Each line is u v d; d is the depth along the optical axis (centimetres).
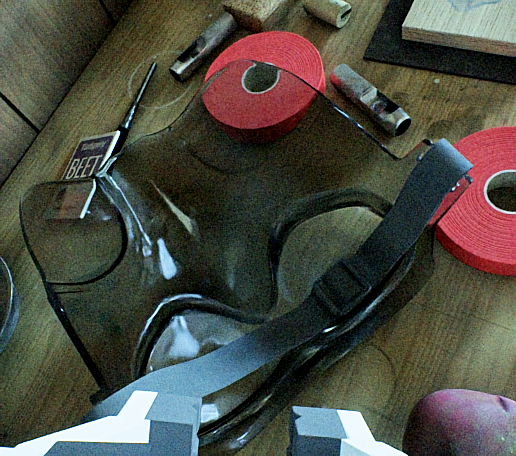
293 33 60.2
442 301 43.3
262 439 42.6
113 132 57.5
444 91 51.5
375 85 54.1
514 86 49.7
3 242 58.9
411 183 35.0
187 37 64.7
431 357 41.7
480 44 51.0
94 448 6.3
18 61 59.2
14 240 58.6
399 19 56.3
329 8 56.9
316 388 43.1
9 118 60.7
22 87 60.8
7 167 62.8
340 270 38.7
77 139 62.5
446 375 40.9
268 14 59.4
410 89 52.7
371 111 50.6
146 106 61.7
